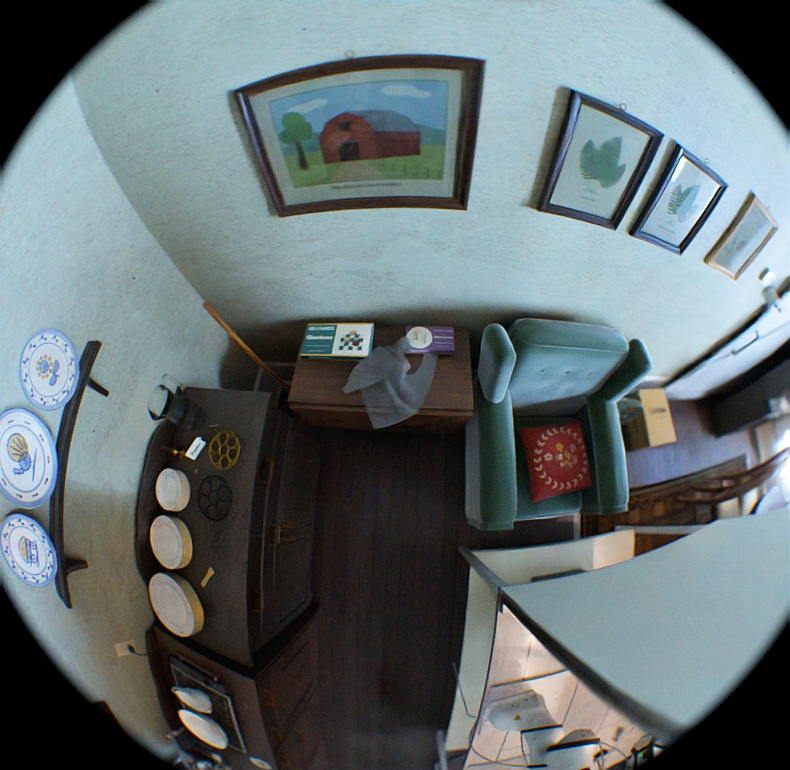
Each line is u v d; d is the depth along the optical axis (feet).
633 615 0.872
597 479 3.380
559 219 2.101
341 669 3.341
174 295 2.758
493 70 0.982
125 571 1.451
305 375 3.545
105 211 1.287
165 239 2.230
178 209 1.910
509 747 0.859
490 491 3.193
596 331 3.056
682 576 1.029
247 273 2.967
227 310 3.667
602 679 0.449
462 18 0.619
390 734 2.350
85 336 1.424
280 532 3.154
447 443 5.490
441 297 3.373
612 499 3.001
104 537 1.342
